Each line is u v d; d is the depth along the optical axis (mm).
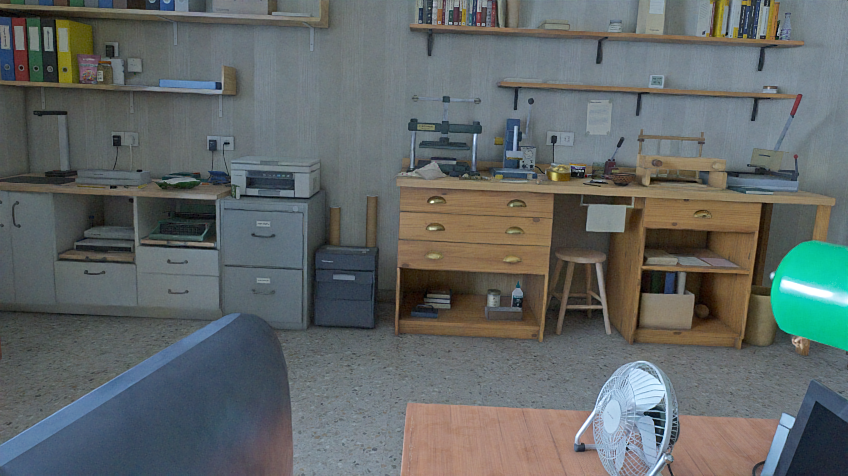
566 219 4146
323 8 3741
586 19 3928
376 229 4090
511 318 3693
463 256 3527
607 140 4055
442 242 3514
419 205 3480
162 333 3502
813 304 833
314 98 4027
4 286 3645
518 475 898
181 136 4076
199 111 4048
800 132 4034
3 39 3710
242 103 4037
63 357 3123
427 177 3432
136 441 442
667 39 3763
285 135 4069
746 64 3965
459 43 3960
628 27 3934
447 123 3785
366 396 2849
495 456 945
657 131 4042
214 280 3627
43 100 4041
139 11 3652
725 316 3808
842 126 4025
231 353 585
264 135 4070
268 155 4092
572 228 4156
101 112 4055
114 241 3791
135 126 4068
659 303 3651
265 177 3619
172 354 555
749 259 3556
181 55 3989
